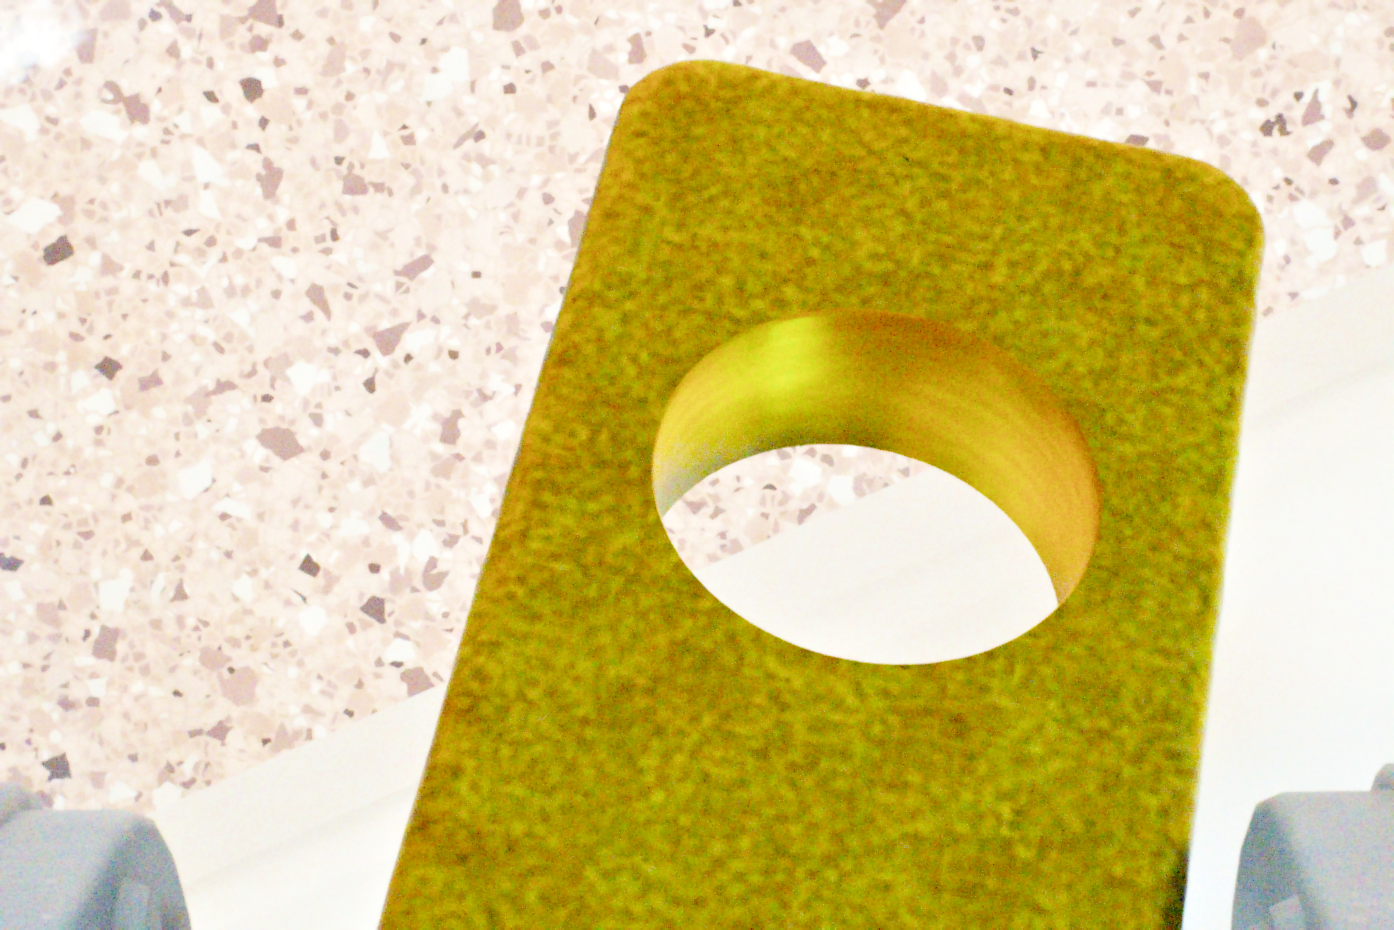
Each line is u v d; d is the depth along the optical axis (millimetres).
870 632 167
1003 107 894
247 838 178
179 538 923
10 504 922
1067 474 106
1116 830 95
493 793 94
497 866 93
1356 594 159
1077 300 107
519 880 92
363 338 910
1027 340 106
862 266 107
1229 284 108
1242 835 159
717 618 99
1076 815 95
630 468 102
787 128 111
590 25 891
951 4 889
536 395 104
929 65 892
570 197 901
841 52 892
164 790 938
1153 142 895
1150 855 95
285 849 174
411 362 911
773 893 93
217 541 923
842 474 916
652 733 96
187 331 911
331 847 172
